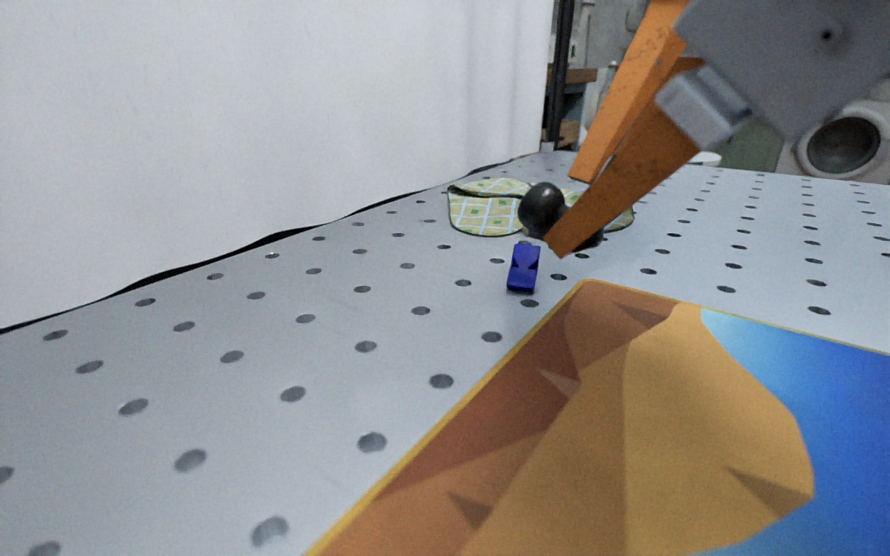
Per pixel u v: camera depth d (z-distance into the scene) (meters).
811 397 0.208
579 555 0.141
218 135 0.345
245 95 0.362
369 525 0.150
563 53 0.743
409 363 0.236
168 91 0.306
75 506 0.158
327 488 0.166
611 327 0.265
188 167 0.331
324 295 0.306
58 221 0.272
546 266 0.349
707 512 0.154
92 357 0.240
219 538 0.148
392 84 0.483
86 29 0.266
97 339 0.256
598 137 0.251
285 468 0.174
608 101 0.251
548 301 0.298
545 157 0.766
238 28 0.344
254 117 0.374
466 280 0.329
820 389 0.213
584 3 1.462
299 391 0.221
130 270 0.320
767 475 0.168
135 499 0.161
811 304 0.292
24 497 0.161
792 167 2.942
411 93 0.504
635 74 0.241
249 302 0.297
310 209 0.433
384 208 0.492
